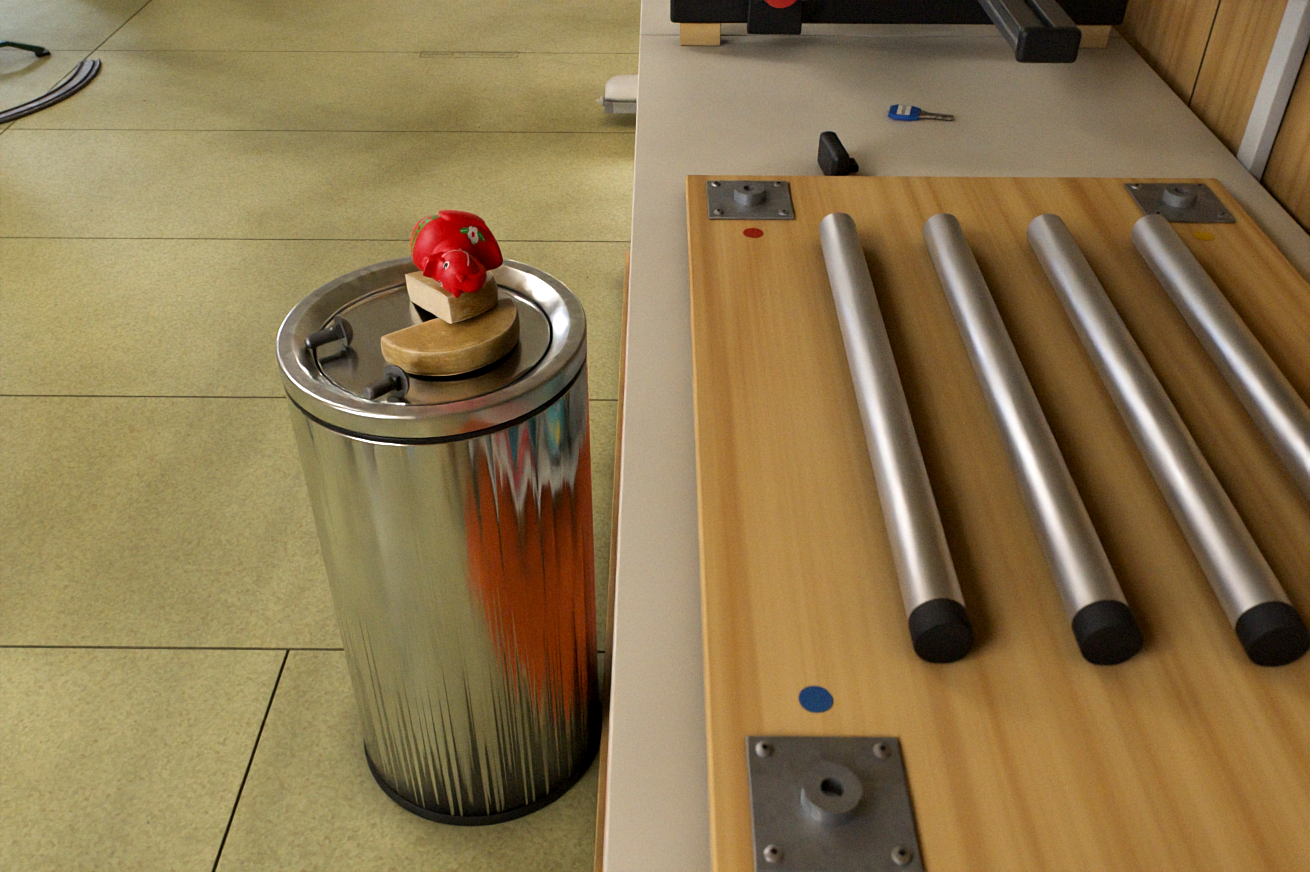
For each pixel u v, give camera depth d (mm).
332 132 3029
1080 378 662
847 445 612
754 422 628
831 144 889
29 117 3105
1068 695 479
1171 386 656
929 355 681
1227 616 509
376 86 3287
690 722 487
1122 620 480
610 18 3763
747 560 543
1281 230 838
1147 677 487
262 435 1998
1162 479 570
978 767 451
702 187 858
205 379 2132
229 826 1394
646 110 1014
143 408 2060
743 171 916
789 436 619
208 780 1441
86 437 1993
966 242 747
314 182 2792
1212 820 433
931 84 1064
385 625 1198
